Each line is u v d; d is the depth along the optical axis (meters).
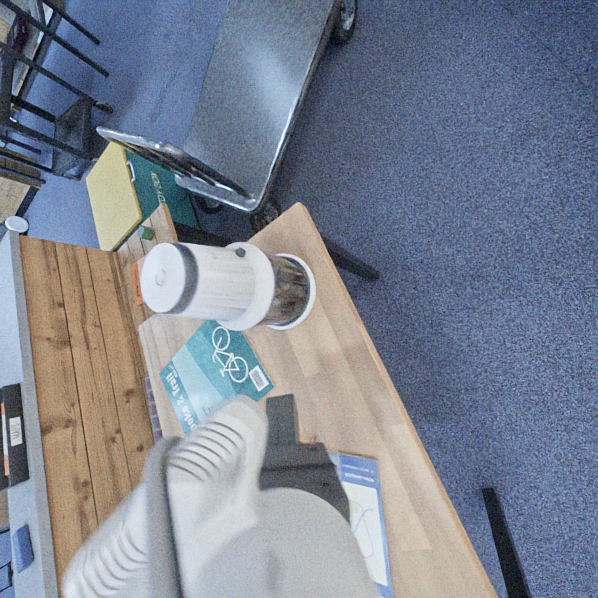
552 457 0.816
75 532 0.782
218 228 1.609
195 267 0.261
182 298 0.255
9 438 0.774
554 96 0.858
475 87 0.970
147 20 2.150
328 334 0.428
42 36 3.199
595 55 0.814
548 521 0.813
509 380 0.878
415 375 1.021
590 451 0.776
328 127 1.267
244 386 0.504
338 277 0.442
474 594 0.316
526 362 0.858
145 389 1.138
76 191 2.666
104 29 2.538
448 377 0.965
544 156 0.862
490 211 0.928
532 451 0.840
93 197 1.518
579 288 0.805
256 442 0.103
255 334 0.503
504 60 0.930
